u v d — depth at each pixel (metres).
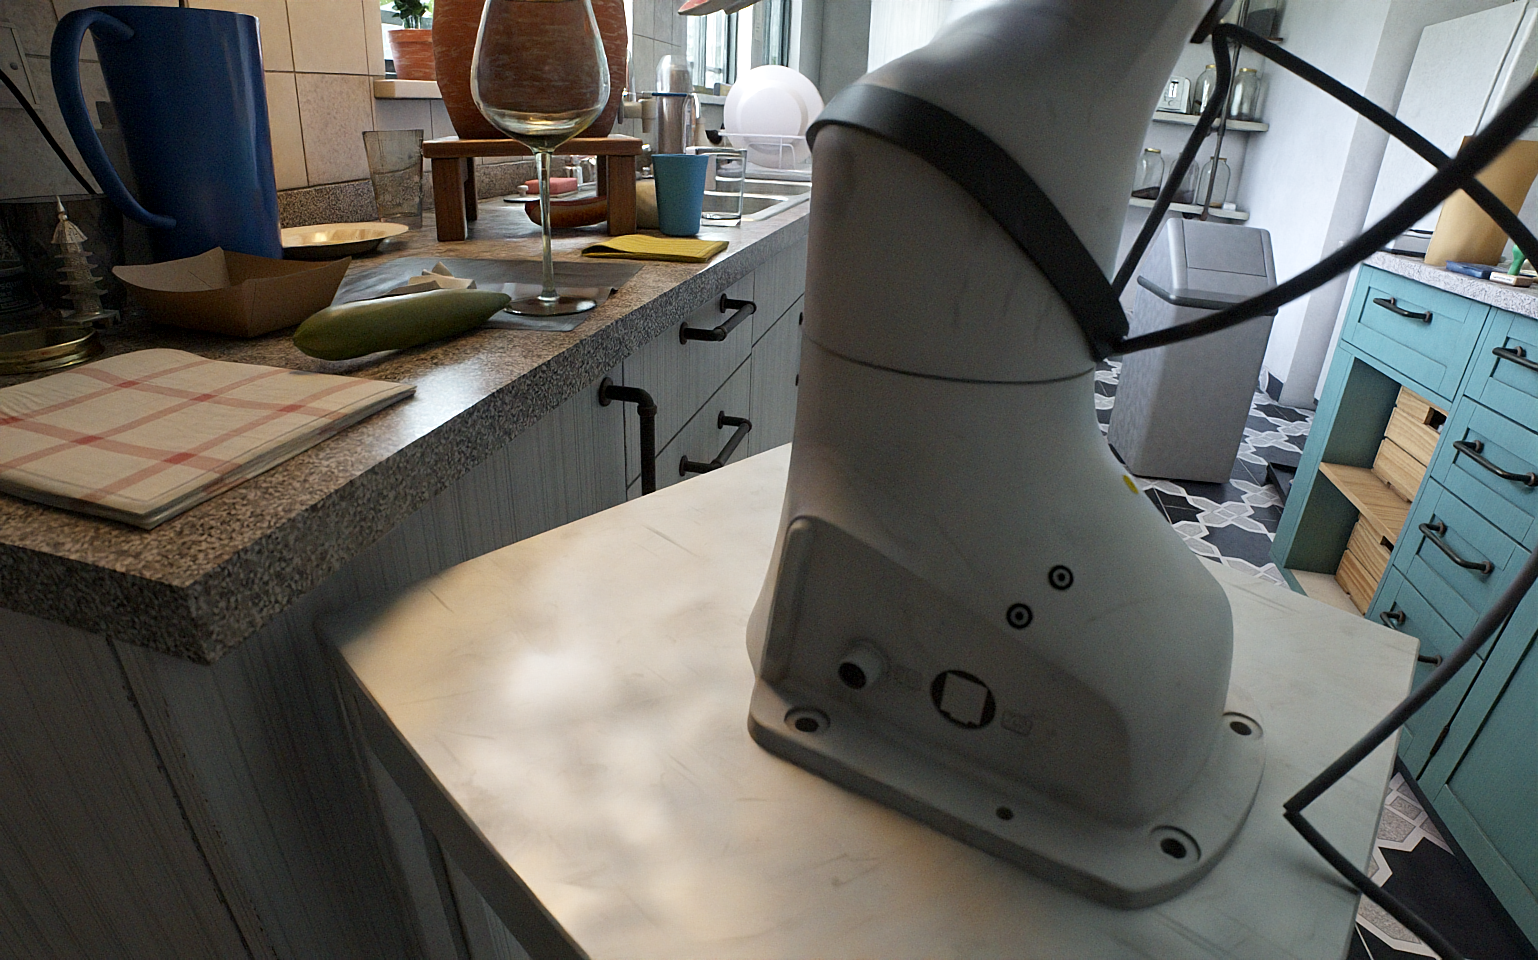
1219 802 0.257
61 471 0.305
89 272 0.546
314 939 0.383
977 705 0.264
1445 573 1.237
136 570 0.254
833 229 0.256
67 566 0.260
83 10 0.513
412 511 0.373
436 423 0.387
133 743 0.301
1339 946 0.215
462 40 0.861
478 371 0.465
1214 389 2.421
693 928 0.223
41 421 0.360
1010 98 0.216
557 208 1.016
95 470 0.307
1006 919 0.227
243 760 0.328
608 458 0.714
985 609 0.250
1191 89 4.053
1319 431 1.749
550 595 0.380
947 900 0.233
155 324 0.563
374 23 1.060
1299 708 0.316
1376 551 1.643
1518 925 0.981
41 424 0.355
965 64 0.227
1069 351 0.252
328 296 0.570
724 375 1.071
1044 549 0.249
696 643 0.351
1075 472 0.264
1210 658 0.250
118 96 0.566
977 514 0.254
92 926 0.401
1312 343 3.288
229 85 0.590
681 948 0.216
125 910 0.379
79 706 0.301
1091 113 0.217
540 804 0.263
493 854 0.244
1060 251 0.231
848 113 0.240
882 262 0.244
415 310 0.491
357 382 0.423
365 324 0.460
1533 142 1.253
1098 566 0.248
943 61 0.231
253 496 0.308
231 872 0.329
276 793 0.350
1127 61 0.214
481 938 0.447
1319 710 0.314
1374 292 1.564
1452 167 0.120
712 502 0.477
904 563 0.262
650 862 0.244
